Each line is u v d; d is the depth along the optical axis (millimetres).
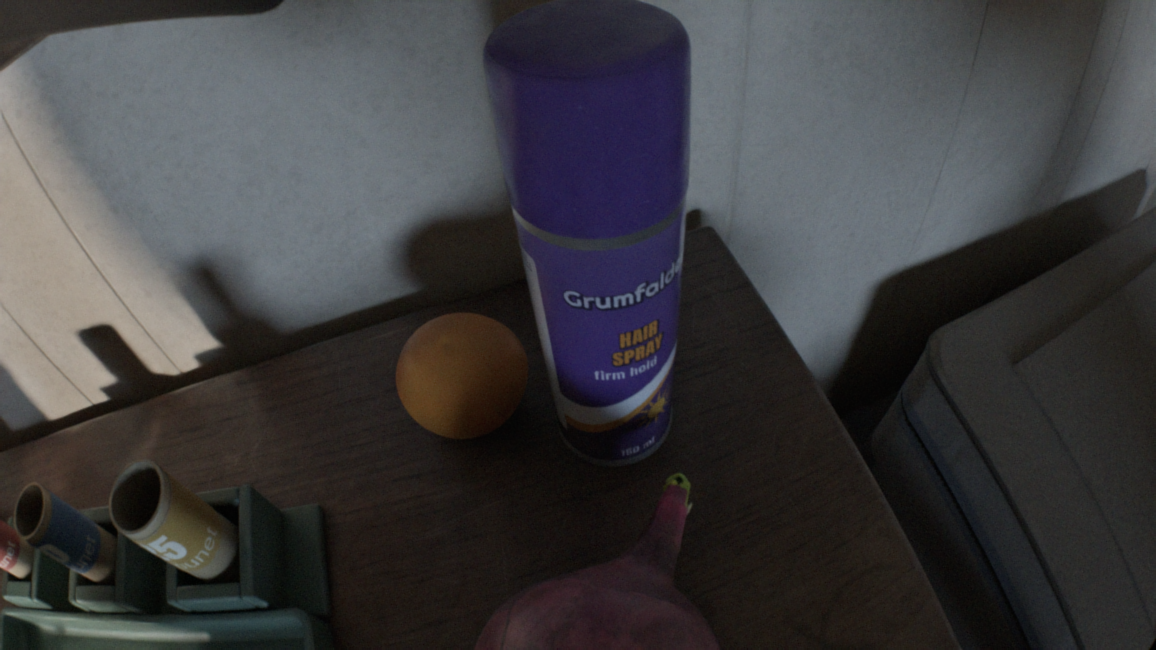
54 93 155
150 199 210
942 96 316
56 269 208
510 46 117
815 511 210
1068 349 362
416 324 288
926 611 175
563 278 153
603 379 185
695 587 197
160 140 194
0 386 234
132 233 217
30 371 239
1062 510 286
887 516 203
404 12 199
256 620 176
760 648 179
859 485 214
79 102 164
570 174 125
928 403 393
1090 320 376
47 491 152
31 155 166
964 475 359
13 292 202
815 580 192
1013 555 306
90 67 157
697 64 256
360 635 192
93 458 246
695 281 289
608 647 126
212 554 170
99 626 173
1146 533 249
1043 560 273
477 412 213
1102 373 342
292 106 210
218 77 188
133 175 199
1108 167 482
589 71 108
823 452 225
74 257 210
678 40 115
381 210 262
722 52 255
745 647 180
